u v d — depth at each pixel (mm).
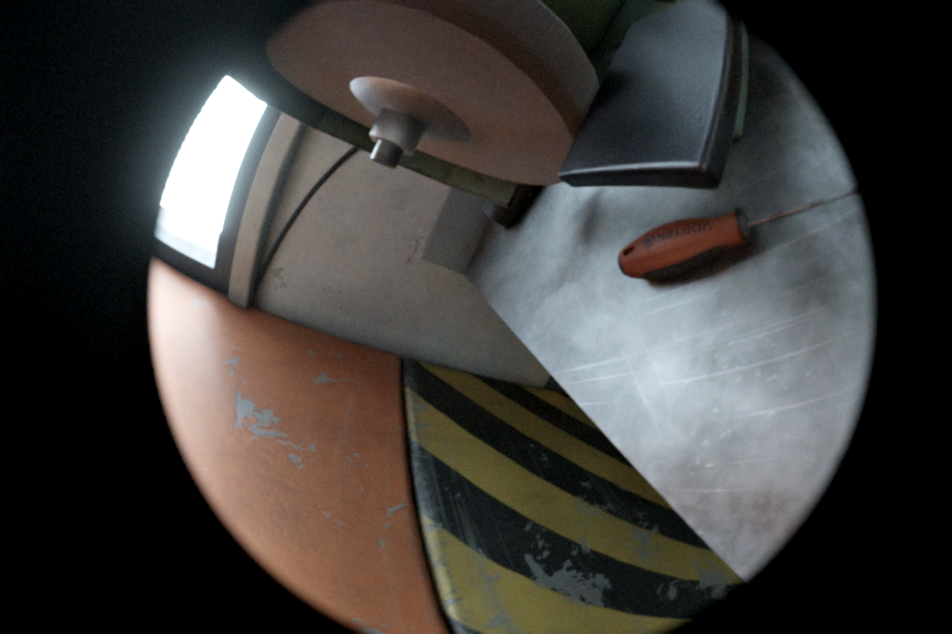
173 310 213
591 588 193
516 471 360
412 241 477
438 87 90
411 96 100
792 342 77
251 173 313
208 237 471
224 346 262
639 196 180
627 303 164
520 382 668
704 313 119
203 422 150
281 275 403
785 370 76
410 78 87
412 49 64
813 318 70
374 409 350
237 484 131
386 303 495
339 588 109
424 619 116
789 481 56
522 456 399
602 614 156
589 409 162
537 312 247
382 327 507
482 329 585
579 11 95
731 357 100
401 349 535
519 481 342
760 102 98
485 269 394
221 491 109
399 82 92
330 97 129
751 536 56
